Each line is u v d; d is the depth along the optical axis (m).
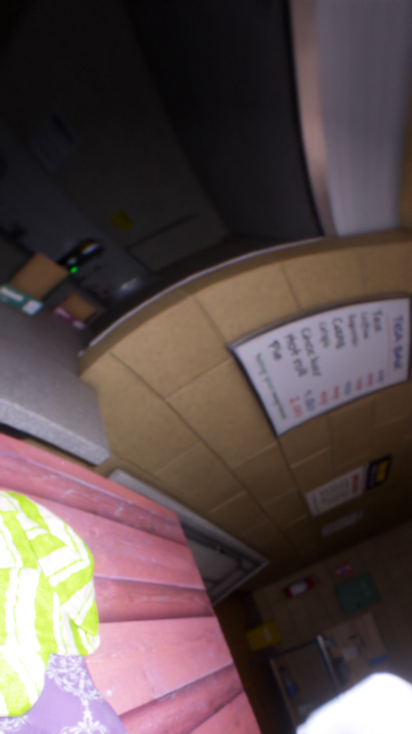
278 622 3.545
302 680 3.395
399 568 2.870
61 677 0.207
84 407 0.420
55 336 0.397
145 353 0.441
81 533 0.328
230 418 0.744
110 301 1.235
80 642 0.253
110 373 0.462
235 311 0.375
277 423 0.804
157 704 0.329
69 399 0.382
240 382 0.609
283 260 0.220
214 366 0.537
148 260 0.868
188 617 0.486
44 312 0.371
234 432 0.814
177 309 0.343
